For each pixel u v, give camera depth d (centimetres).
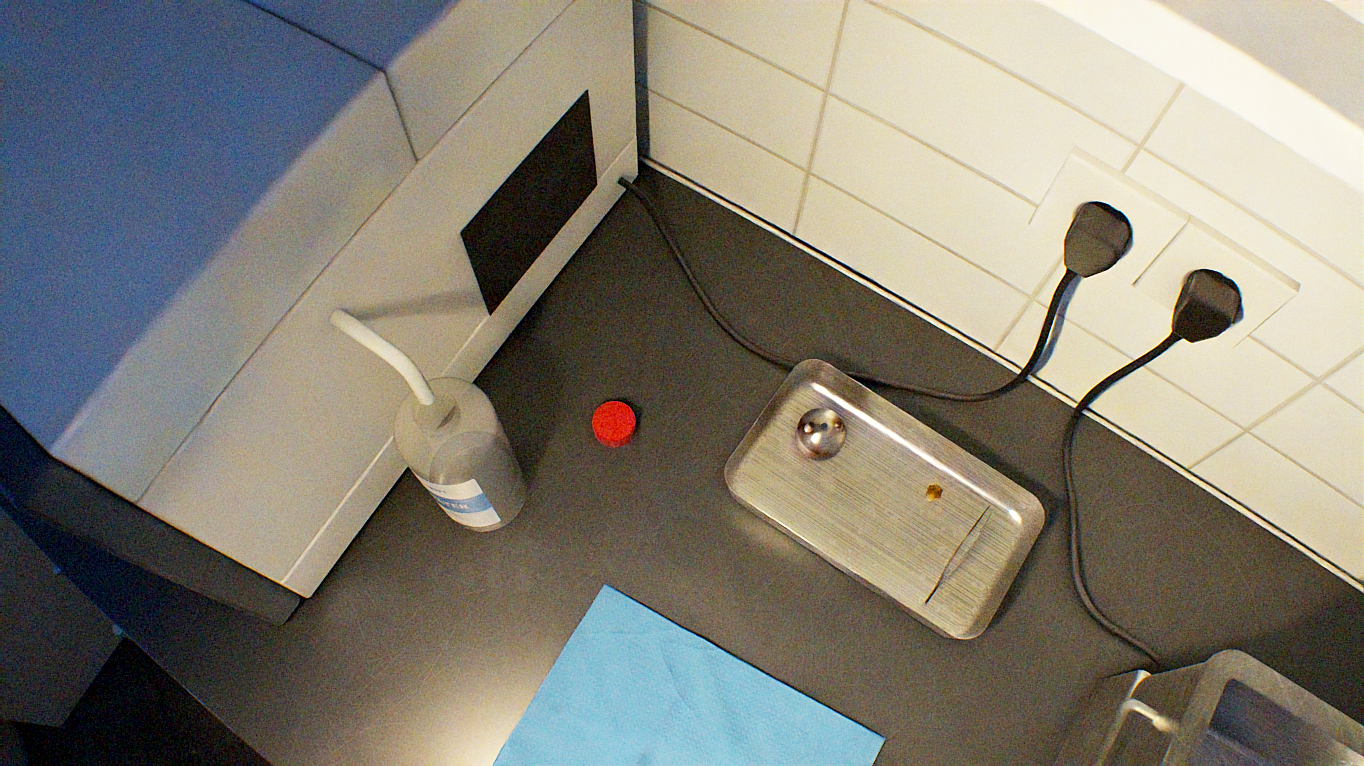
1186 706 49.8
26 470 36.8
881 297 81.9
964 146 61.9
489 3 49.1
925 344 80.3
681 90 75.3
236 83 44.4
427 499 74.3
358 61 45.0
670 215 84.7
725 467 72.2
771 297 81.7
